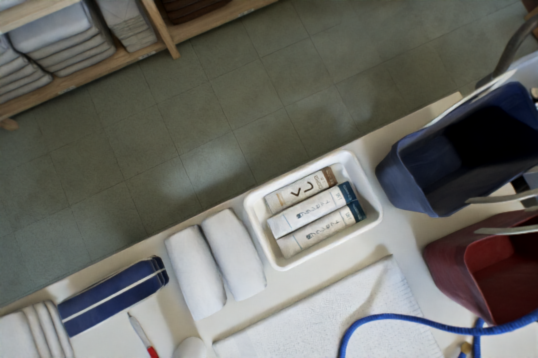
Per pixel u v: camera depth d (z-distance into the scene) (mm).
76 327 505
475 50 1516
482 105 529
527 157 499
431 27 1528
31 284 1347
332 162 600
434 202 526
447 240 547
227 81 1477
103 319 508
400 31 1523
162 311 577
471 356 575
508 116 508
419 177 615
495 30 1531
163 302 579
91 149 1426
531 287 494
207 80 1476
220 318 577
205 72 1481
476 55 1513
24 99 1317
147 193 1405
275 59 1494
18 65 1158
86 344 568
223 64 1487
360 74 1491
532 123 480
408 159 619
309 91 1476
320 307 575
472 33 1527
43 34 1097
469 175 572
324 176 593
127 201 1399
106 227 1383
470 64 1507
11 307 574
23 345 479
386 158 510
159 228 1386
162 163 1423
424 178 615
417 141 605
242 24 1515
